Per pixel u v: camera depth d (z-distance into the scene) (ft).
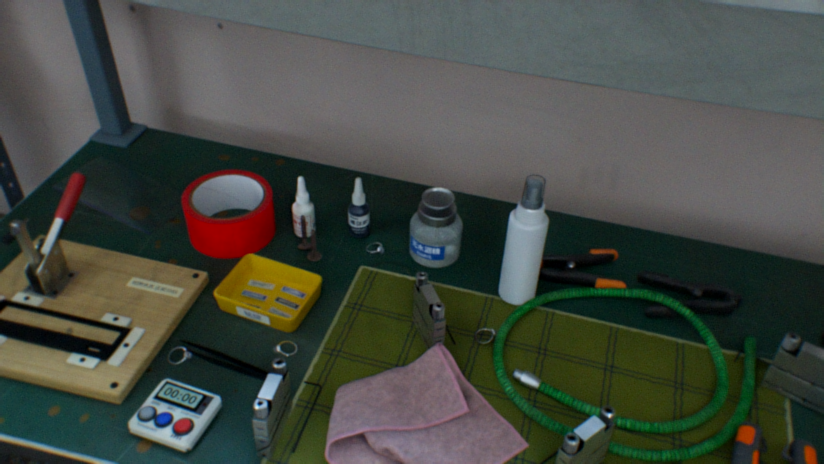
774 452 2.578
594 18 2.925
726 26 2.819
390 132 3.694
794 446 2.491
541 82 3.314
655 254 3.258
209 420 2.558
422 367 2.718
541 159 3.552
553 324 2.944
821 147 3.166
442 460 2.440
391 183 3.557
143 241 3.218
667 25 2.870
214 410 2.571
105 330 2.800
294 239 3.255
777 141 3.198
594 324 2.951
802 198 3.325
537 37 3.031
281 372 2.466
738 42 2.842
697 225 3.545
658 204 3.531
